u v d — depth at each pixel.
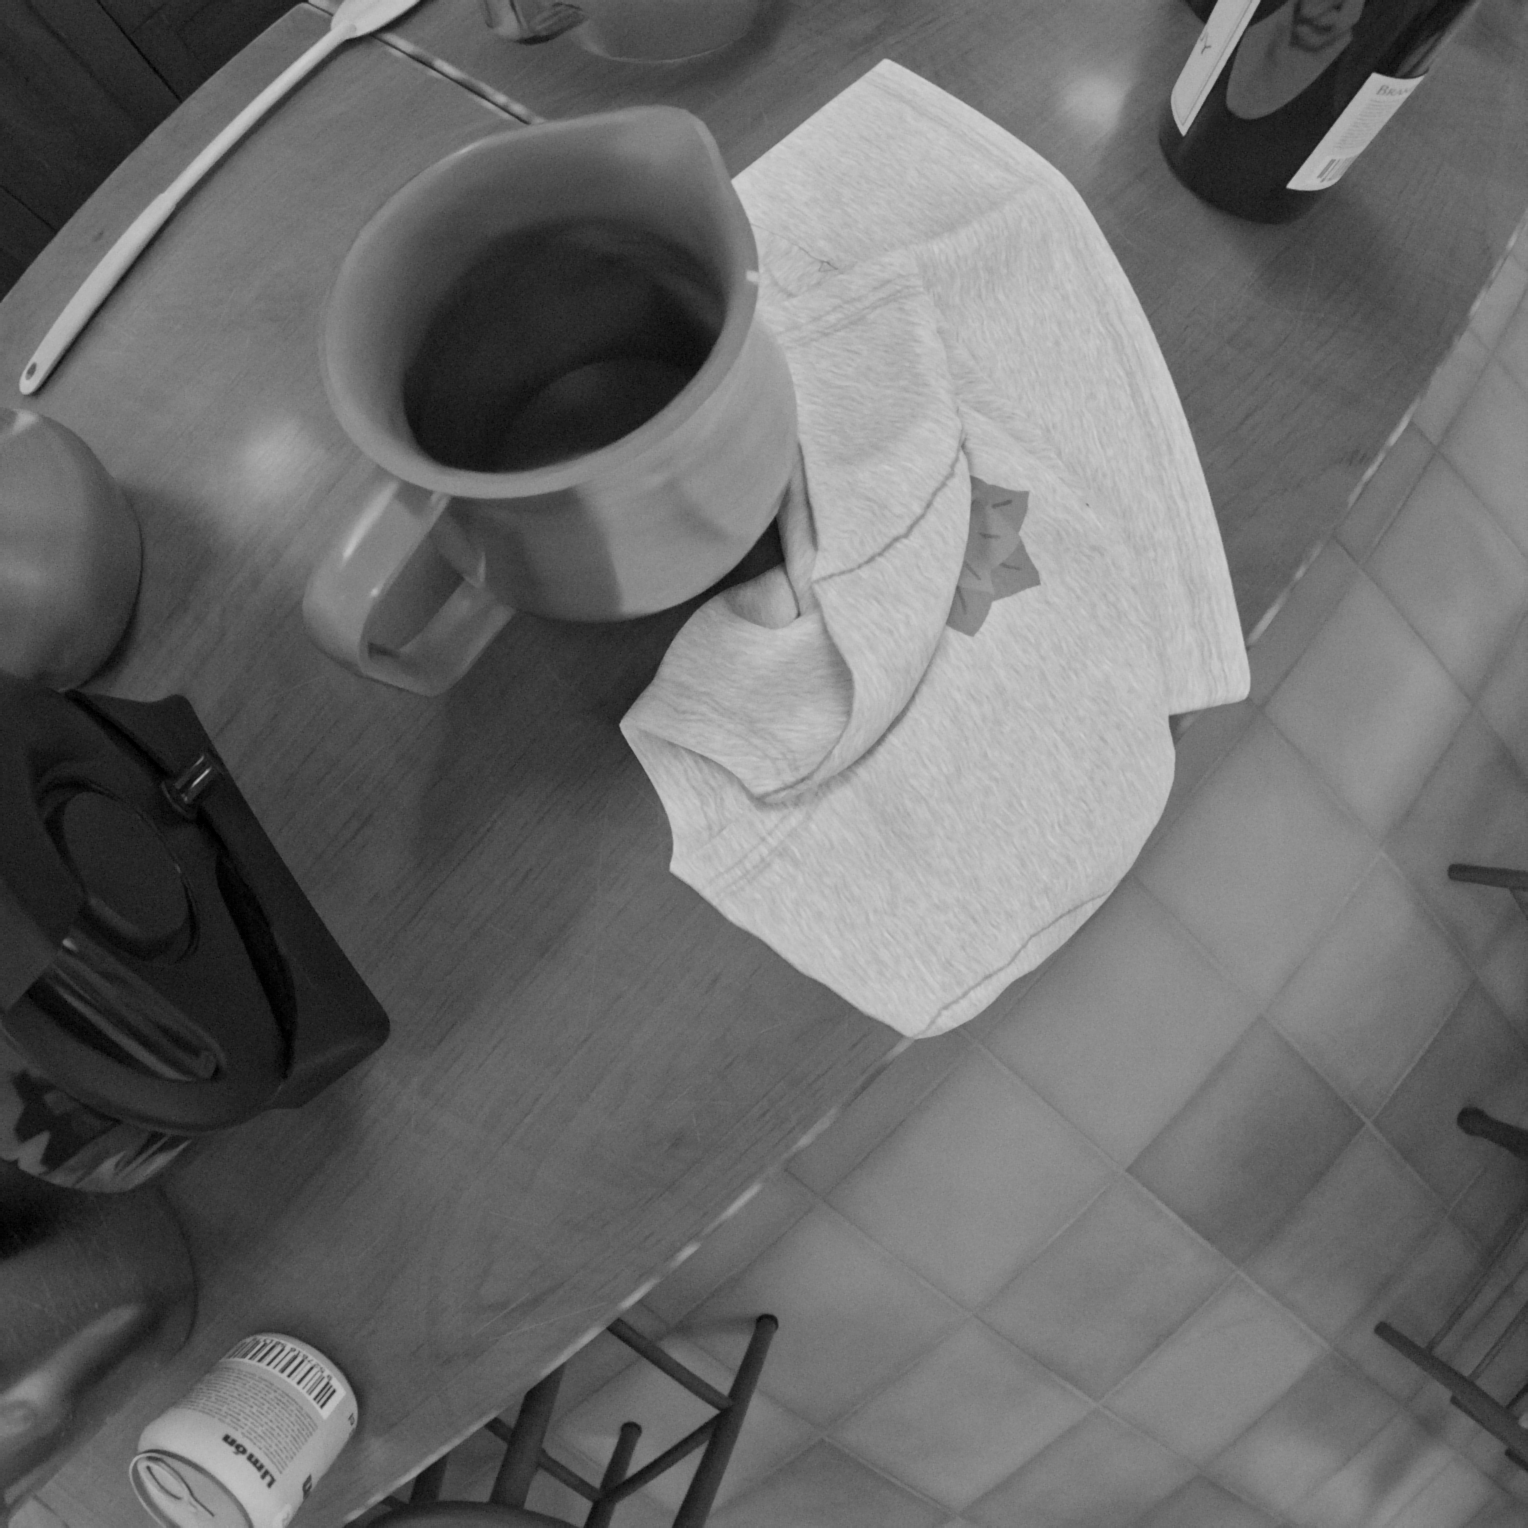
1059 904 0.352
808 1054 0.347
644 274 0.306
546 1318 0.342
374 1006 0.346
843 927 0.346
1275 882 1.249
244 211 0.374
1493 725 1.252
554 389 0.354
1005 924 0.342
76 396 0.371
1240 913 1.248
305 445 0.365
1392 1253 1.204
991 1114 1.240
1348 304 0.359
